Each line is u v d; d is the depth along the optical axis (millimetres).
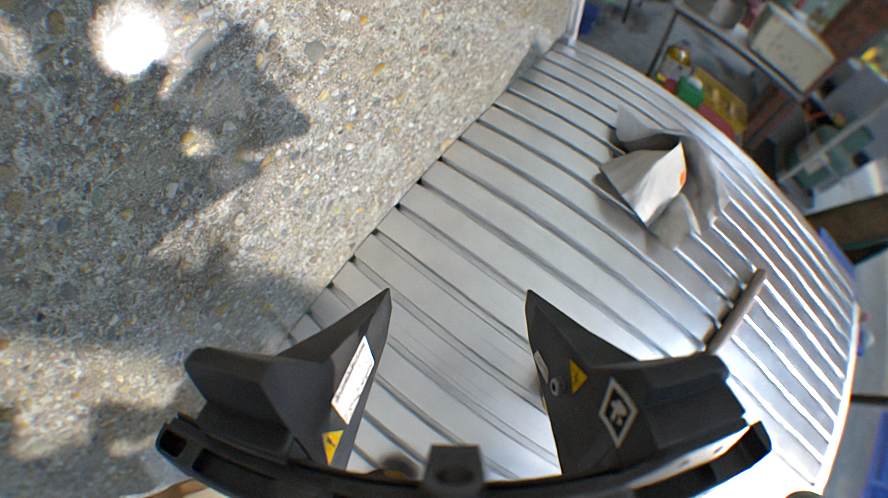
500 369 282
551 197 336
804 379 190
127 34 51
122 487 125
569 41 428
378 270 329
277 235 218
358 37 162
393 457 260
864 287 714
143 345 133
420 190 356
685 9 674
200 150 122
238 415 54
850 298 198
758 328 240
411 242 335
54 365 64
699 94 769
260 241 205
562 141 368
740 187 310
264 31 108
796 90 497
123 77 60
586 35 1665
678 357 51
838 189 1004
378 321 109
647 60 1550
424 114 285
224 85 111
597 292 295
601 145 354
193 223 142
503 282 322
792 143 897
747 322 254
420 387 283
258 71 123
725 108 1009
